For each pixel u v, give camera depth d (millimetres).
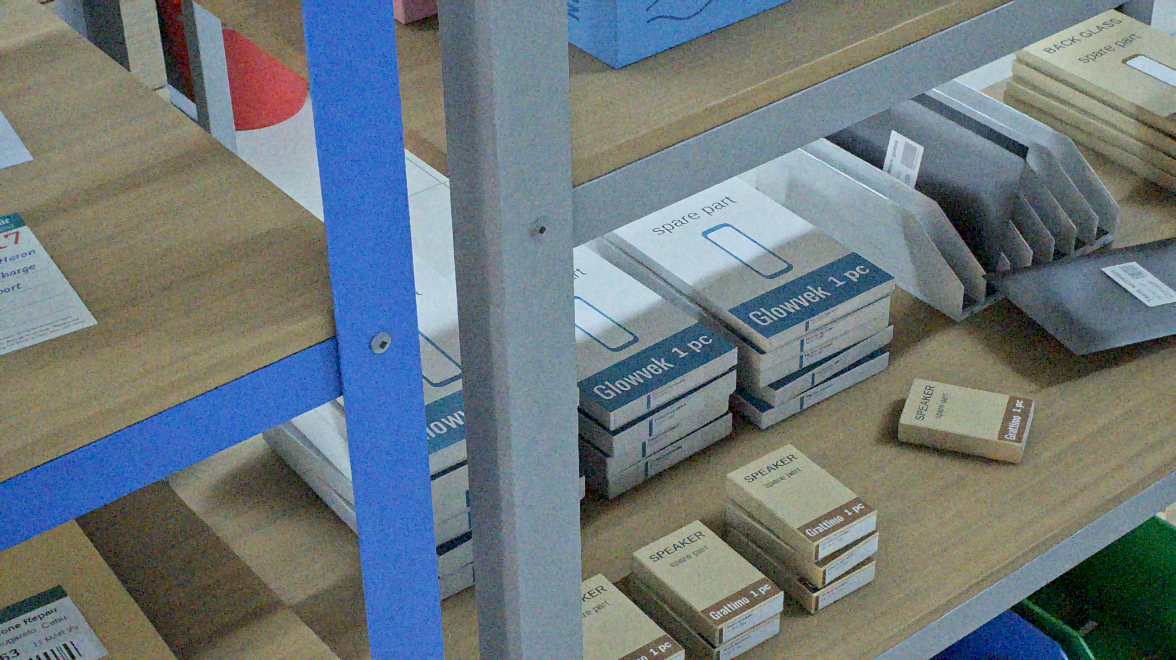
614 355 1236
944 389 1291
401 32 905
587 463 1231
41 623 988
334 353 779
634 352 1238
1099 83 1529
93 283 786
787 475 1176
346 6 704
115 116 889
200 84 3007
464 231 824
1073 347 1306
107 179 847
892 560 1188
